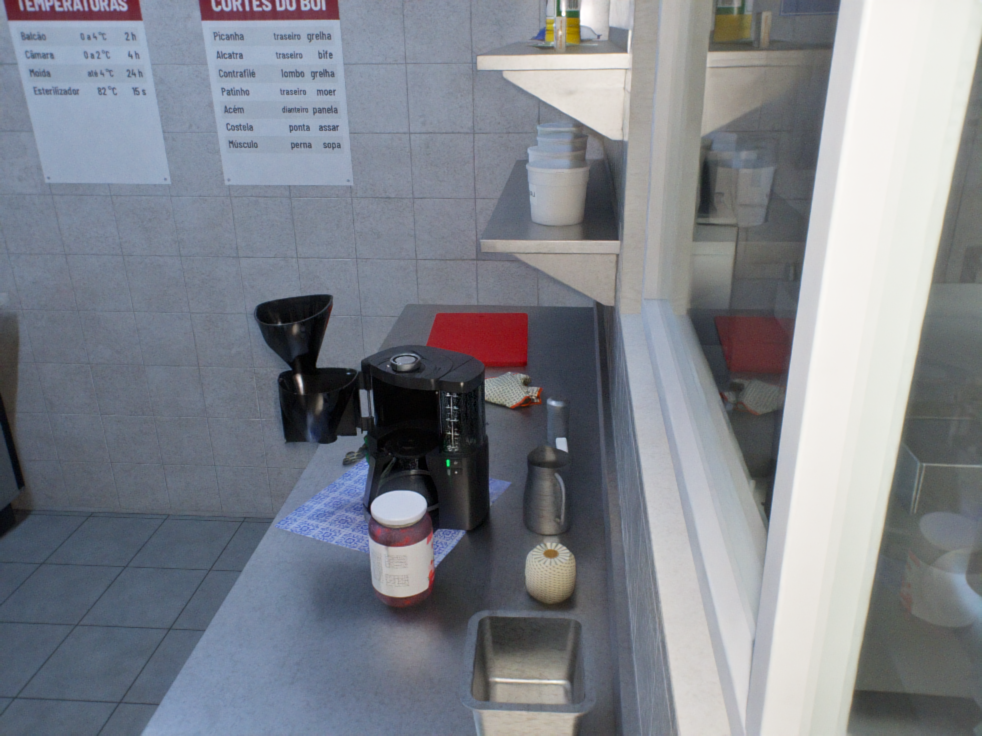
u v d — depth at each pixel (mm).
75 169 2723
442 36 2463
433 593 1318
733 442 1028
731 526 787
